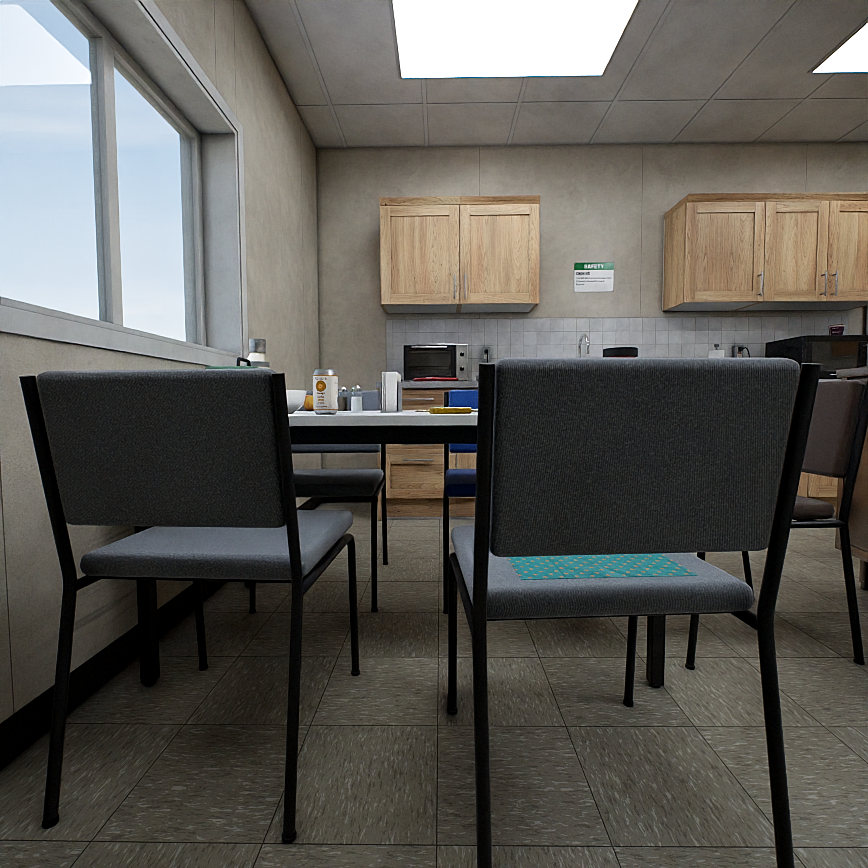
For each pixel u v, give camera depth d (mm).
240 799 914
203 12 1853
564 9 2292
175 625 1639
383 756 1024
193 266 2131
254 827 853
